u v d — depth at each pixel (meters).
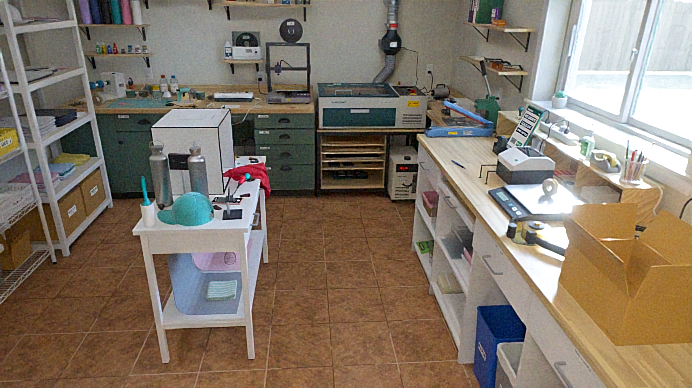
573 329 1.279
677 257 1.311
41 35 3.691
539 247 1.698
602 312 1.272
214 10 4.258
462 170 2.440
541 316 1.473
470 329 2.293
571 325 1.295
